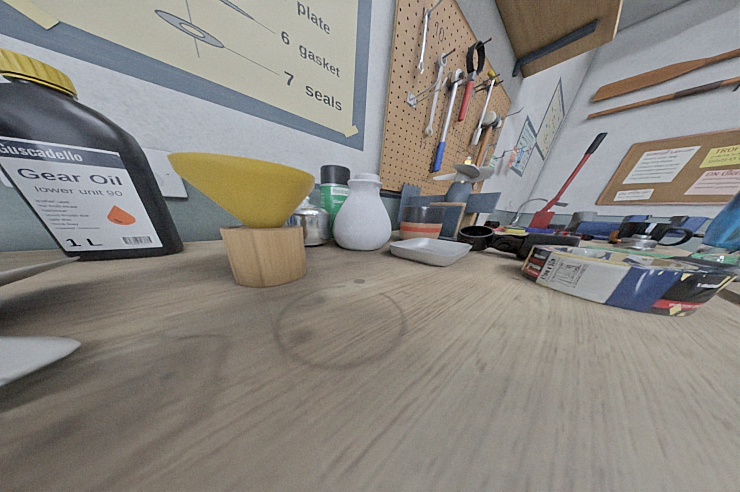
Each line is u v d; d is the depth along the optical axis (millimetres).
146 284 136
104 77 202
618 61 1299
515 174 1275
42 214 154
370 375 69
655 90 1215
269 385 63
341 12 312
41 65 133
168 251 208
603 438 53
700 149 1134
